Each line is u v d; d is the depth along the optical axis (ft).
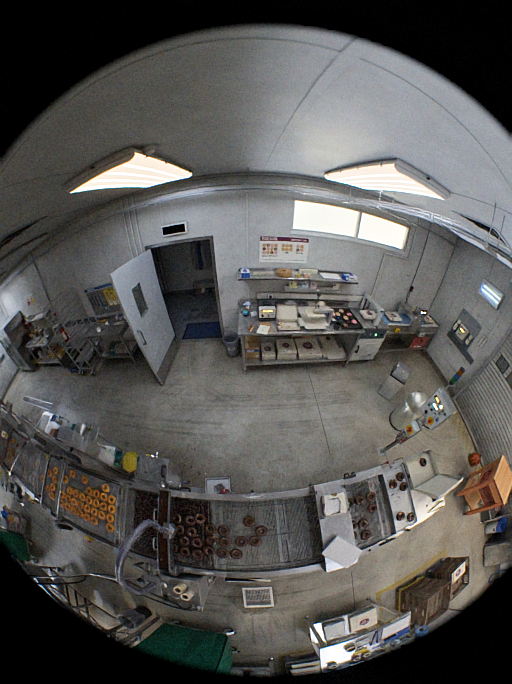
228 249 8.039
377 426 8.099
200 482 6.223
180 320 14.215
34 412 6.267
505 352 4.493
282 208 6.829
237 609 2.034
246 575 2.137
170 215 6.423
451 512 3.666
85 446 2.791
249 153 3.010
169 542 2.329
